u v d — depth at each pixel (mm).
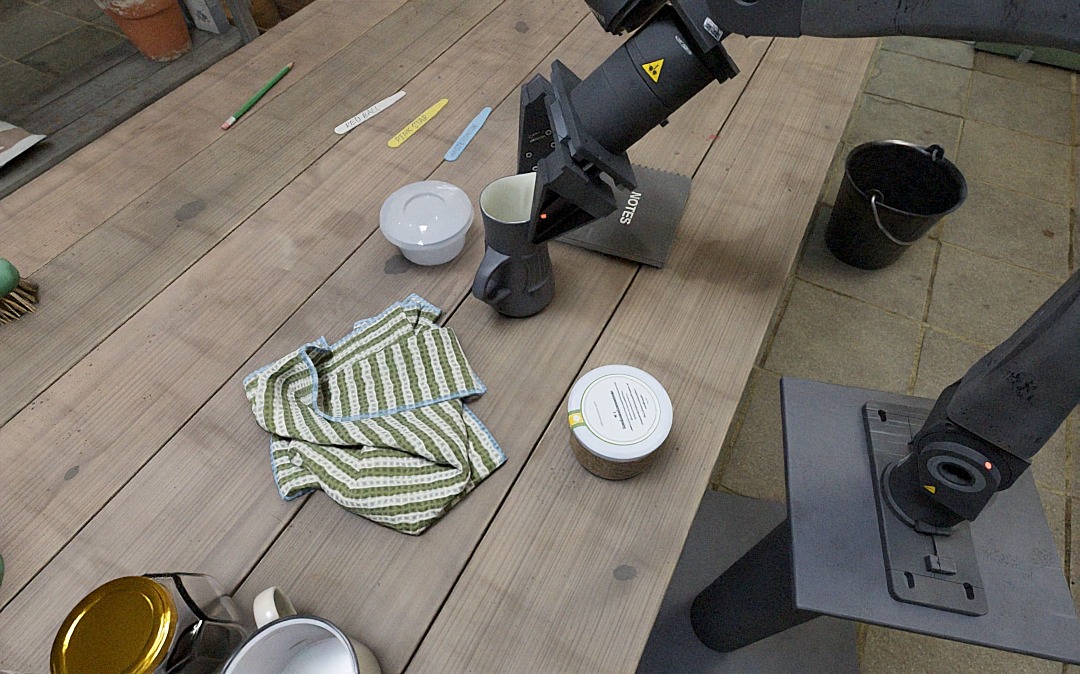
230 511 481
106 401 543
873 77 2249
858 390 594
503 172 728
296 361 501
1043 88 2195
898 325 1559
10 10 2632
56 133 1666
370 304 607
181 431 524
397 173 729
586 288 617
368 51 899
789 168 727
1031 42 253
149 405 540
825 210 1820
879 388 1446
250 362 566
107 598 345
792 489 534
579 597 440
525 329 587
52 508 484
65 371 564
